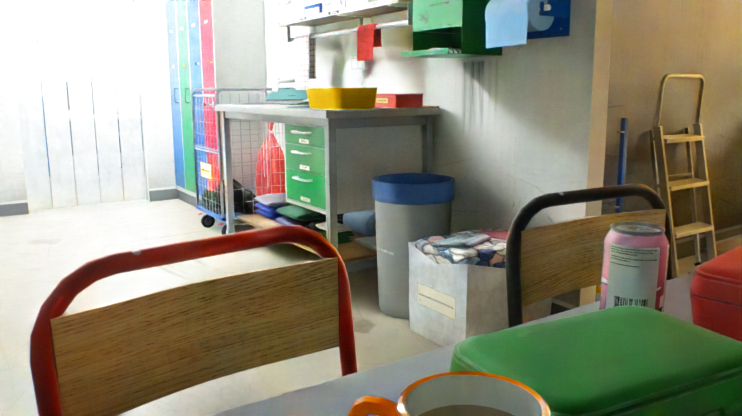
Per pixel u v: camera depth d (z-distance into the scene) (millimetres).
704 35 3499
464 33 2620
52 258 3794
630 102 3213
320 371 2265
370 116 2927
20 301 3015
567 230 1006
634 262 642
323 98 2953
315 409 519
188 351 700
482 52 2691
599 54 2385
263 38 4778
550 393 388
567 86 2489
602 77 2416
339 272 804
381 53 3533
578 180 2495
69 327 598
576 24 2419
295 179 3221
